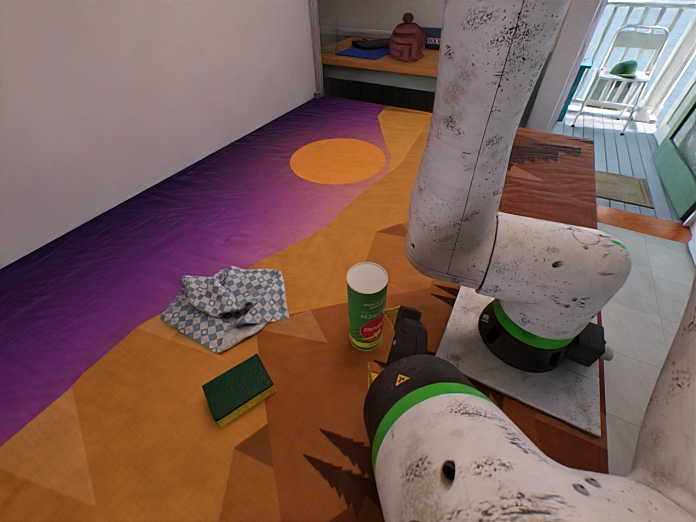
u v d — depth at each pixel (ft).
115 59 2.755
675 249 5.908
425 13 5.811
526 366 1.763
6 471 1.513
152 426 1.647
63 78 2.494
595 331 1.720
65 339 2.039
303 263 2.502
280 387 1.783
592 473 0.535
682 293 5.153
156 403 1.732
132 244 2.713
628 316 4.852
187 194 3.276
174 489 1.448
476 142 1.068
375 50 5.571
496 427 0.576
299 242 2.688
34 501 1.426
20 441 1.607
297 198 3.180
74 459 1.544
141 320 2.135
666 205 6.924
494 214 1.353
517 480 0.454
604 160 8.455
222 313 2.100
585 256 1.345
